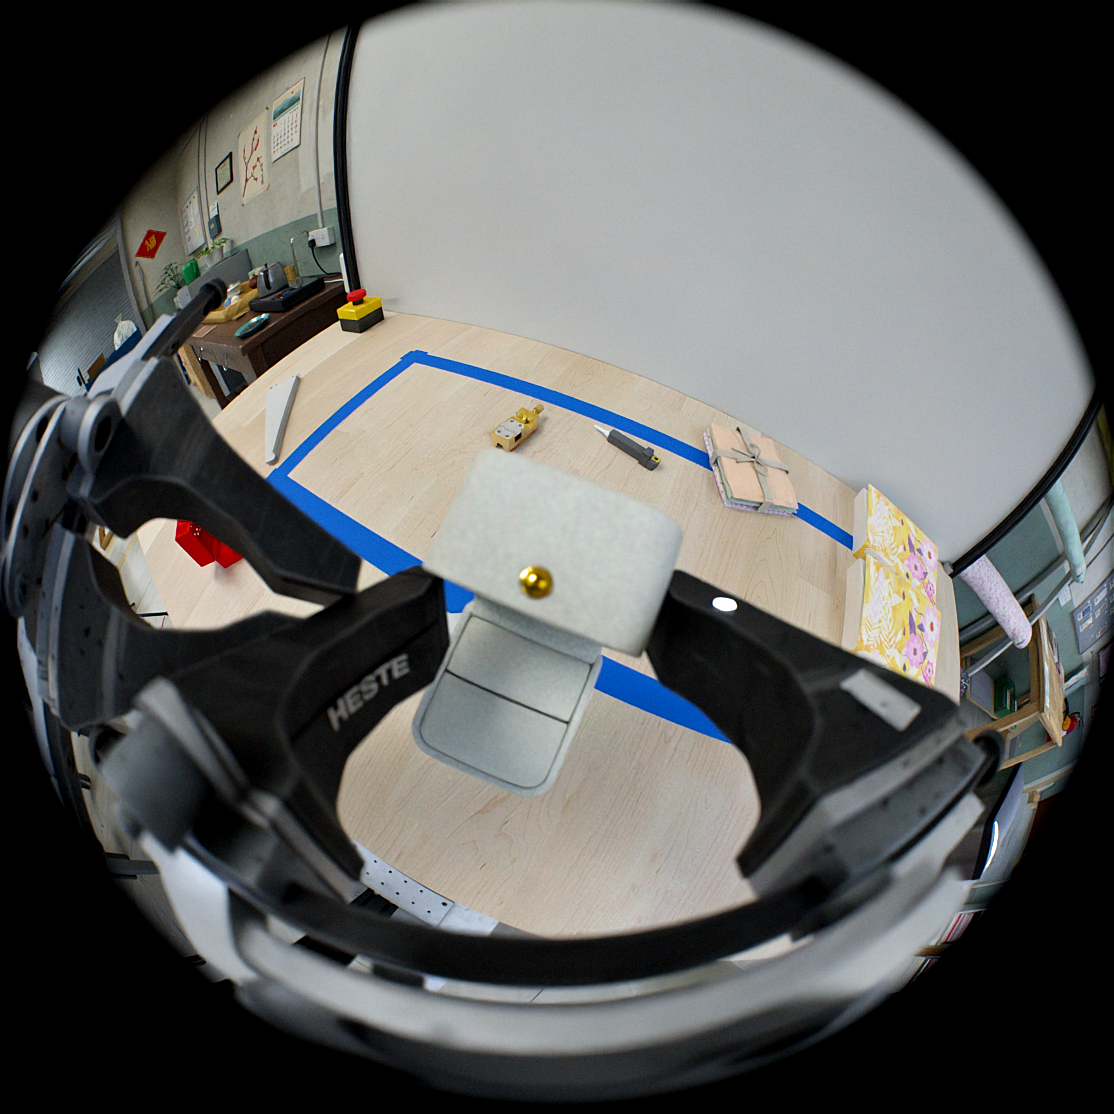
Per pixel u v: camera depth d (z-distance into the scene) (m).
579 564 0.075
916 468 0.350
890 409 0.324
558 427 0.431
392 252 0.471
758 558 0.362
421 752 0.238
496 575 0.074
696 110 0.145
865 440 0.384
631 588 0.074
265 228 0.811
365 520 0.339
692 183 0.243
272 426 0.393
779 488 0.390
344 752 0.054
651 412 0.468
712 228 0.284
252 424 0.405
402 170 0.311
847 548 0.388
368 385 0.455
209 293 0.051
